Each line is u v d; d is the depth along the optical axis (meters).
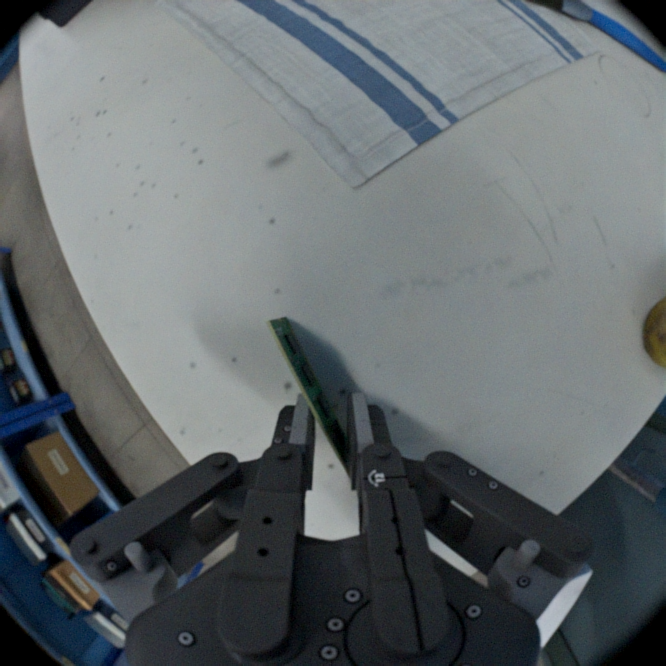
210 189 0.141
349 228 0.139
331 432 0.121
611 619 0.259
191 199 0.141
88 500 0.845
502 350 0.139
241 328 0.145
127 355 0.150
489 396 0.141
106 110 0.140
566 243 0.132
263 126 0.137
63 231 0.148
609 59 0.113
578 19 0.110
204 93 0.136
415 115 0.130
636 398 0.135
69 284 1.016
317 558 0.058
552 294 0.135
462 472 0.082
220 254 0.143
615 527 0.468
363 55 0.128
